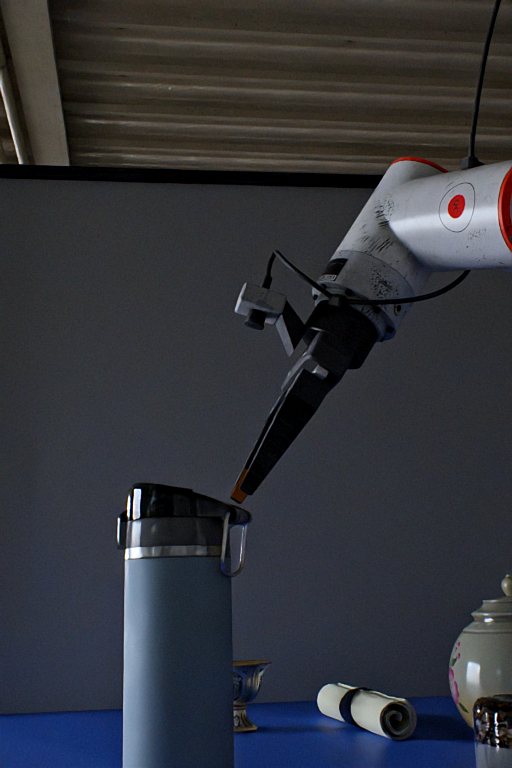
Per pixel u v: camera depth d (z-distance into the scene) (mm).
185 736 659
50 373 1682
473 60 2712
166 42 2584
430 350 1775
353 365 787
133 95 2844
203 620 681
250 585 1640
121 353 1705
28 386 1672
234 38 2573
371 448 1720
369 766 983
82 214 1754
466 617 1672
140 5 2423
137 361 1705
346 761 1016
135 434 1675
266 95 2866
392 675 1635
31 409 1663
